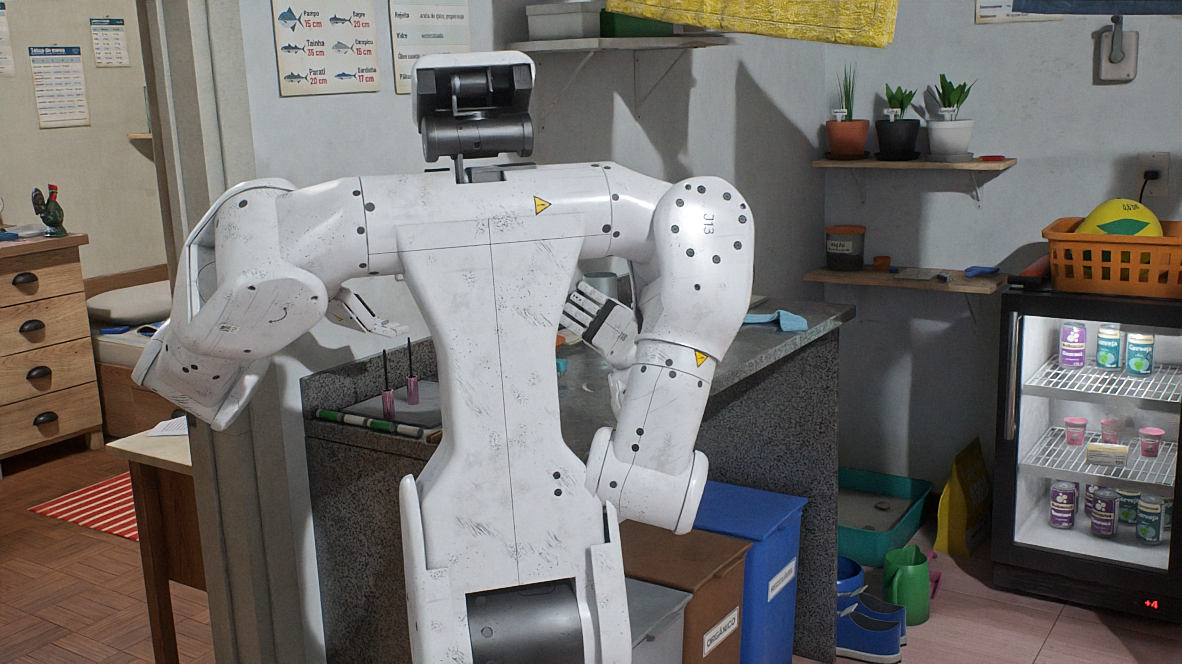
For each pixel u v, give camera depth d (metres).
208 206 1.708
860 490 3.765
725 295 1.173
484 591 1.204
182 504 2.282
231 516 1.833
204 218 1.185
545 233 1.163
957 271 3.463
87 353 4.576
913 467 3.695
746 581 2.559
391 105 2.002
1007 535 3.035
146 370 1.311
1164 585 2.840
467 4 2.135
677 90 2.828
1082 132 3.212
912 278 3.354
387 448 1.797
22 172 4.882
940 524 3.398
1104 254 2.839
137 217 5.364
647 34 2.319
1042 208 3.313
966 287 3.241
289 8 1.785
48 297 4.417
